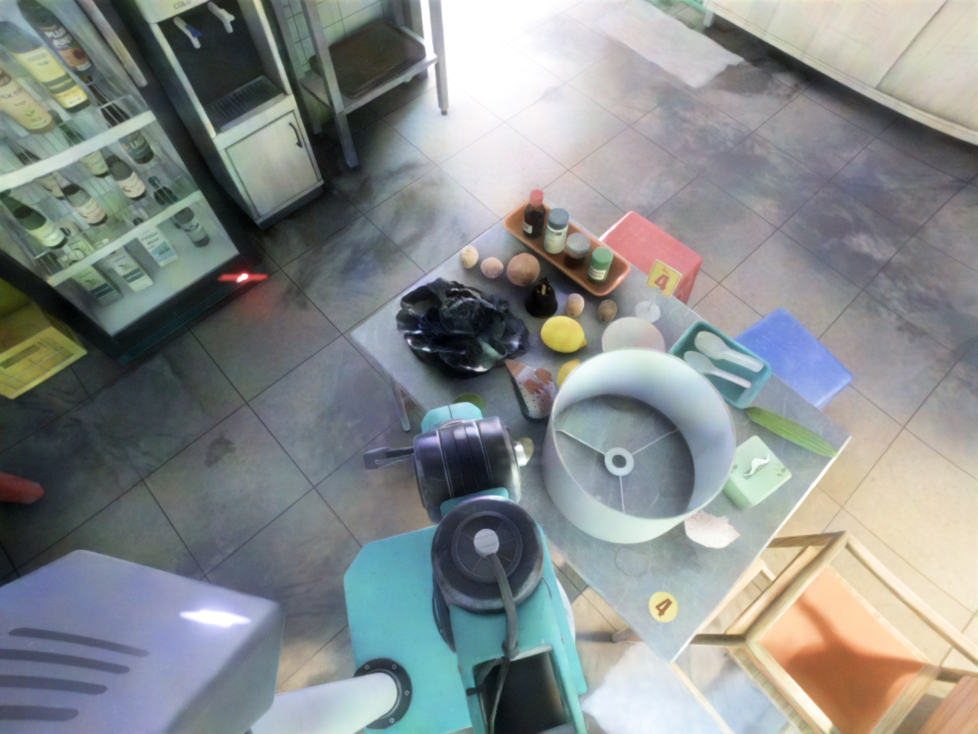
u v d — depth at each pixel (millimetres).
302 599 1671
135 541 1742
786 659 1108
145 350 2040
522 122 2562
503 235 1367
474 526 374
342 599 1672
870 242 2266
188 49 1724
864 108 2618
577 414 1160
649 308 1252
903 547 1736
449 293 1211
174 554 1726
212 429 1907
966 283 2177
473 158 2462
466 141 2508
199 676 183
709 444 1030
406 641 808
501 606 349
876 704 1078
